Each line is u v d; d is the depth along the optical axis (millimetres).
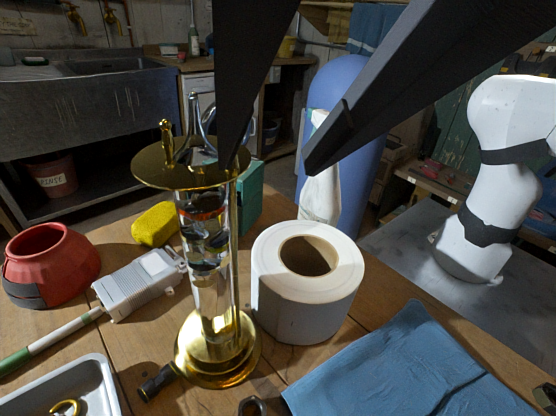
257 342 364
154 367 326
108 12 1580
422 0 58
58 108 1211
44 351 324
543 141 382
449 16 51
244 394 312
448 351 361
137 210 1828
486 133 433
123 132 1486
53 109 1199
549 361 408
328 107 1236
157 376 301
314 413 291
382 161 1844
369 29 1444
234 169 183
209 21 2066
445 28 52
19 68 1302
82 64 1564
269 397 311
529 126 383
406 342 372
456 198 1395
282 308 324
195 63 1603
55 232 420
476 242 502
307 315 322
